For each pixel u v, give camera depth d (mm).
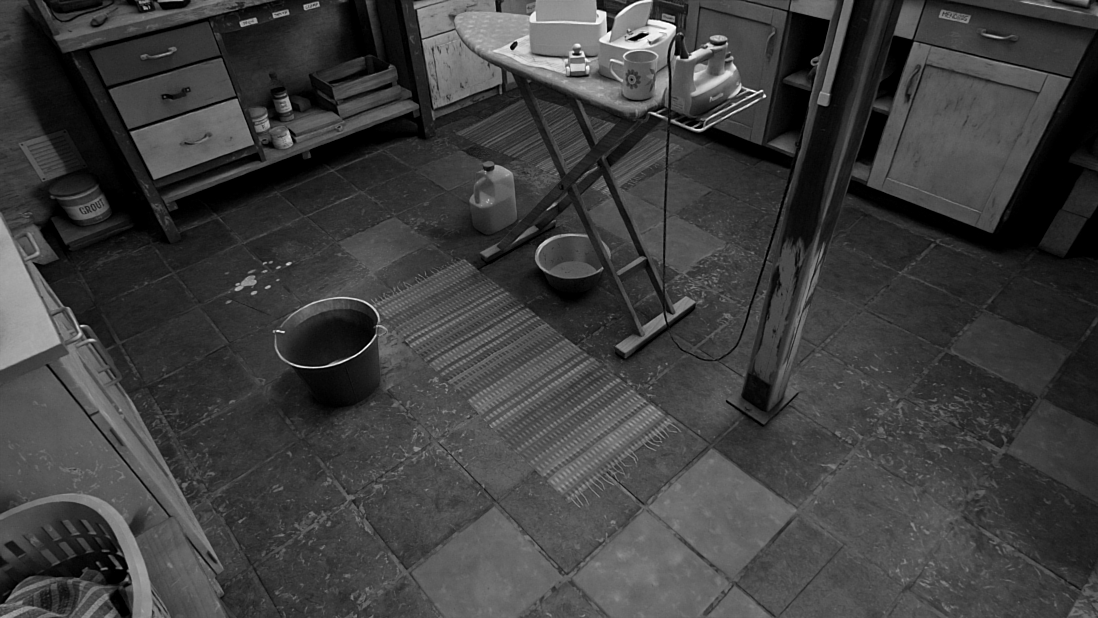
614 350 2243
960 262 2528
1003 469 1830
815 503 1775
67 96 2800
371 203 3025
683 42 1489
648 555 1681
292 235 2851
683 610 1573
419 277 2592
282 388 2172
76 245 2817
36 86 2713
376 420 2053
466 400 2099
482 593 1624
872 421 1973
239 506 1839
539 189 3062
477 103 3807
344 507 1824
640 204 2927
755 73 2935
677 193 2984
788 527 1725
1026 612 1538
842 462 1872
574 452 1927
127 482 1291
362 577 1668
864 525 1721
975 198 2485
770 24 2771
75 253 2814
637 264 2244
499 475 1882
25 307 1142
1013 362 2129
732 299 2420
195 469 1942
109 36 2312
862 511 1751
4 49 2590
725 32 2950
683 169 3142
